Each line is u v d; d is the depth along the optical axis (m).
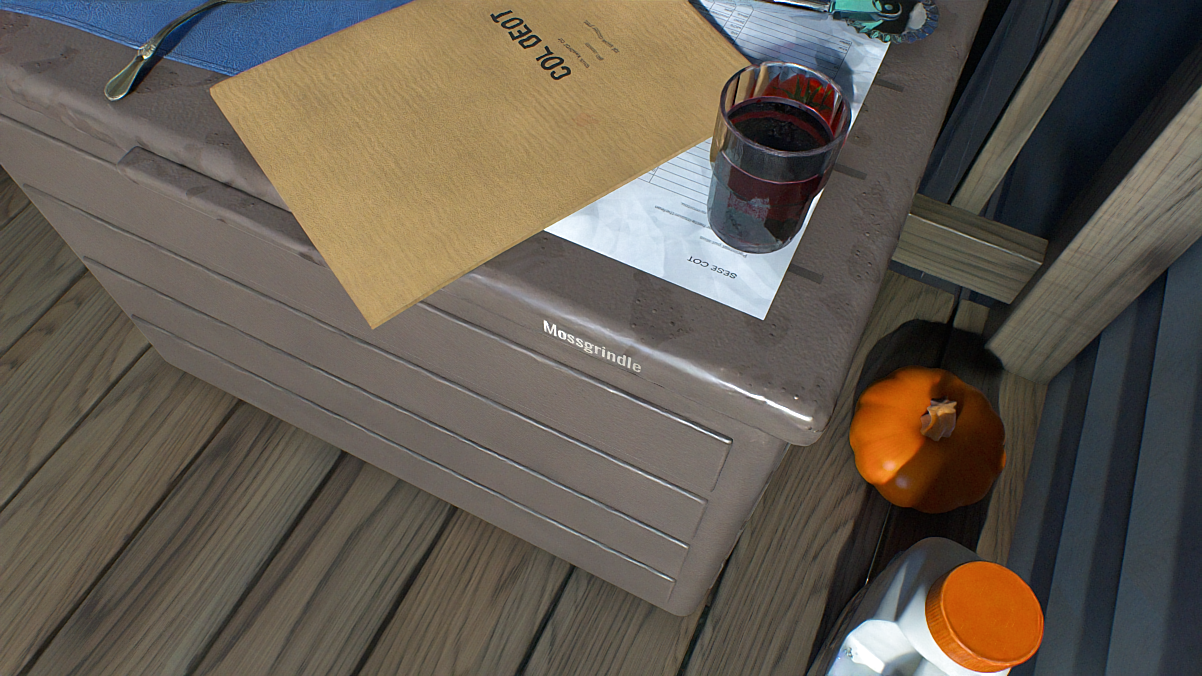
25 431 0.984
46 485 0.951
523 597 0.904
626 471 0.612
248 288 0.675
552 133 0.515
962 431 0.916
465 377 0.609
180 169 0.515
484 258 0.465
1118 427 0.819
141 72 0.538
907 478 0.899
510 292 0.464
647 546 0.725
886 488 0.916
